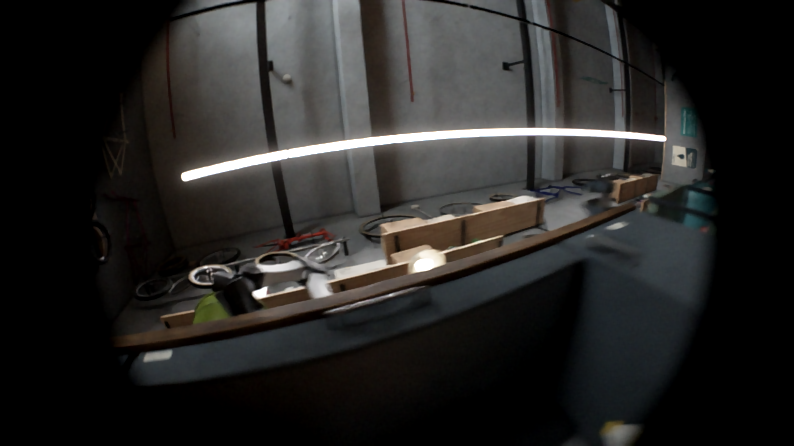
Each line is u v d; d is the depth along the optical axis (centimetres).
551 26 354.7
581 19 418.8
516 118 427.0
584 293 65.3
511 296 55.1
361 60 283.5
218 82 254.5
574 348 70.1
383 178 373.8
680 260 50.2
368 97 331.5
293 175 327.1
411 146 374.5
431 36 332.5
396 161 373.2
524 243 69.7
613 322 56.1
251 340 44.1
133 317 147.7
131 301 169.6
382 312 51.3
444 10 324.7
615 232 72.7
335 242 230.4
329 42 289.6
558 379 77.4
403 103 351.0
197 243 300.0
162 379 31.7
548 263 61.8
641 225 75.0
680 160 377.3
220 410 37.4
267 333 46.2
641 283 48.0
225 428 38.8
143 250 212.2
